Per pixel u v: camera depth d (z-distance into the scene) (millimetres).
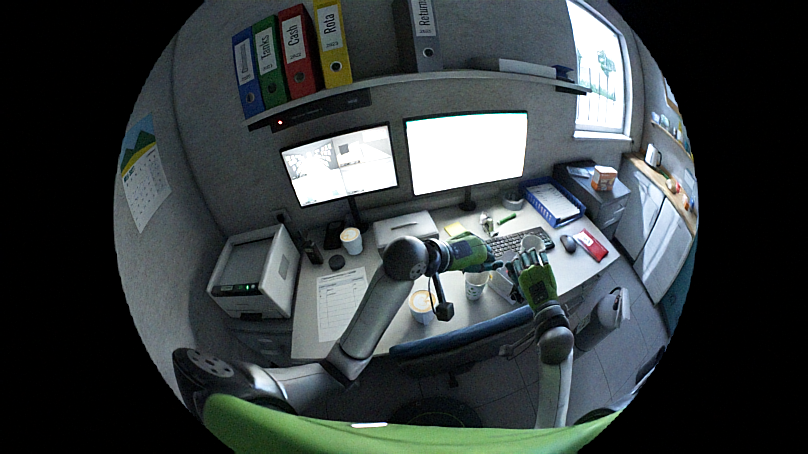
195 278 692
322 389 271
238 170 858
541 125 999
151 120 337
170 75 365
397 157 998
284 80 501
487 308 675
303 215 1081
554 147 1093
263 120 672
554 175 1179
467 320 654
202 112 625
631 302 987
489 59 617
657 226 859
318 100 575
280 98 517
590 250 740
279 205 1019
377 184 903
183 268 616
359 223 1056
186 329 488
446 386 1014
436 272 369
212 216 948
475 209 1097
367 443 55
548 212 922
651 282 886
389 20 627
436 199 1116
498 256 820
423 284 795
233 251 842
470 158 903
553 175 1190
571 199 1059
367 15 598
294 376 239
